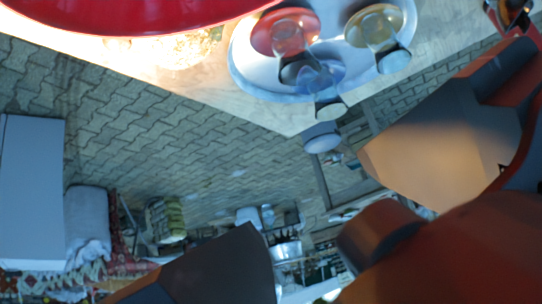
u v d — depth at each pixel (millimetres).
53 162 1504
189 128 2206
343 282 10159
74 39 354
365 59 574
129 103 1746
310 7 423
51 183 1453
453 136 67
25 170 1364
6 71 1128
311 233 9353
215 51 472
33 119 1495
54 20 175
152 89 1694
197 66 493
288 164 3391
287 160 3266
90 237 2411
